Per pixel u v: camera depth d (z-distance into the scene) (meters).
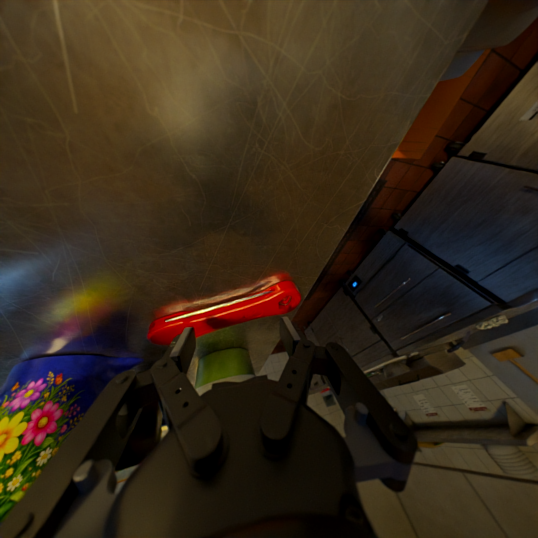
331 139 0.090
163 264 0.123
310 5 0.058
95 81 0.059
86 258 0.105
